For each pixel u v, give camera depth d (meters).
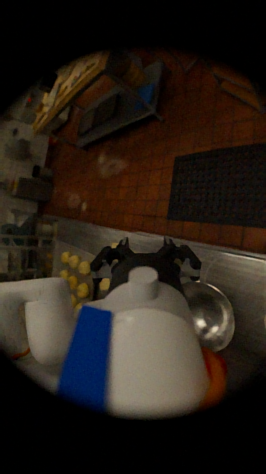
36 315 0.277
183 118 1.470
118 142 2.111
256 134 1.056
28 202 3.733
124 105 1.771
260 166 1.039
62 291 0.316
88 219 2.464
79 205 2.693
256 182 1.045
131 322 0.089
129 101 1.716
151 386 0.057
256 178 1.046
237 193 1.126
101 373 0.060
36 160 3.713
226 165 1.185
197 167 1.342
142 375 0.061
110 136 2.251
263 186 1.016
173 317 0.096
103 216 2.207
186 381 0.061
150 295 0.101
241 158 1.115
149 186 1.695
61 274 0.819
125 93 1.783
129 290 0.115
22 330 0.783
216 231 1.220
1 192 3.268
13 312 0.271
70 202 2.941
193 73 1.412
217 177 1.227
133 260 0.156
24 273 1.493
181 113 1.488
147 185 1.715
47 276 1.290
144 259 0.154
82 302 0.735
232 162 1.157
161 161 1.613
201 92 1.353
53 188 3.645
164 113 1.627
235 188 1.146
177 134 1.506
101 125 2.065
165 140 1.597
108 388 0.057
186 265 0.204
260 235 1.024
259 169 1.034
